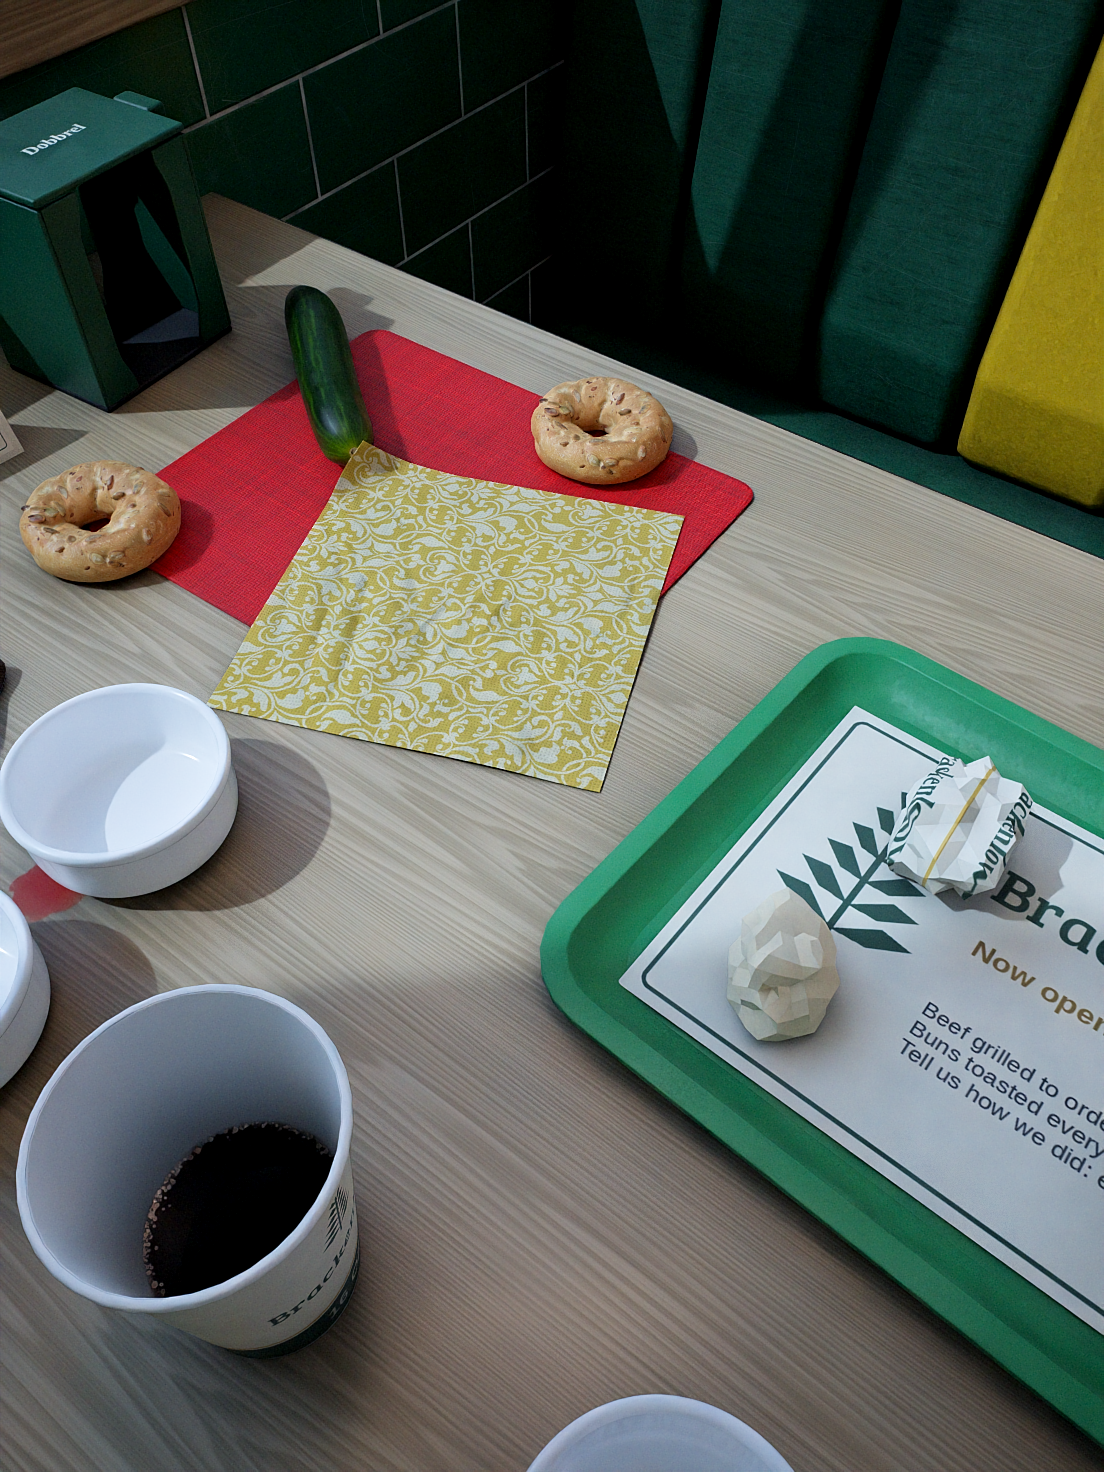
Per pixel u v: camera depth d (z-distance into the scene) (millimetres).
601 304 1328
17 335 749
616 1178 444
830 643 594
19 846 541
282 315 824
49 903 521
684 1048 472
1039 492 1157
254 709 592
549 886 526
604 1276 422
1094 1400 380
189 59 869
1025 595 643
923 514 686
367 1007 489
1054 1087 462
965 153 1002
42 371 762
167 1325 413
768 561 661
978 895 518
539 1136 454
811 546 669
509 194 1246
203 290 774
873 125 1038
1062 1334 407
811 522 682
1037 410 1079
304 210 1025
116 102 723
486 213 1229
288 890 525
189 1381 402
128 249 813
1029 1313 410
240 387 770
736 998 475
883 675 591
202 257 762
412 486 699
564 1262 425
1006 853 486
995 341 1071
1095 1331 408
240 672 608
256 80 924
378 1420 394
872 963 497
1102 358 1021
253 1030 361
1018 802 499
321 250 880
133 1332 412
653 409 702
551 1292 419
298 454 722
